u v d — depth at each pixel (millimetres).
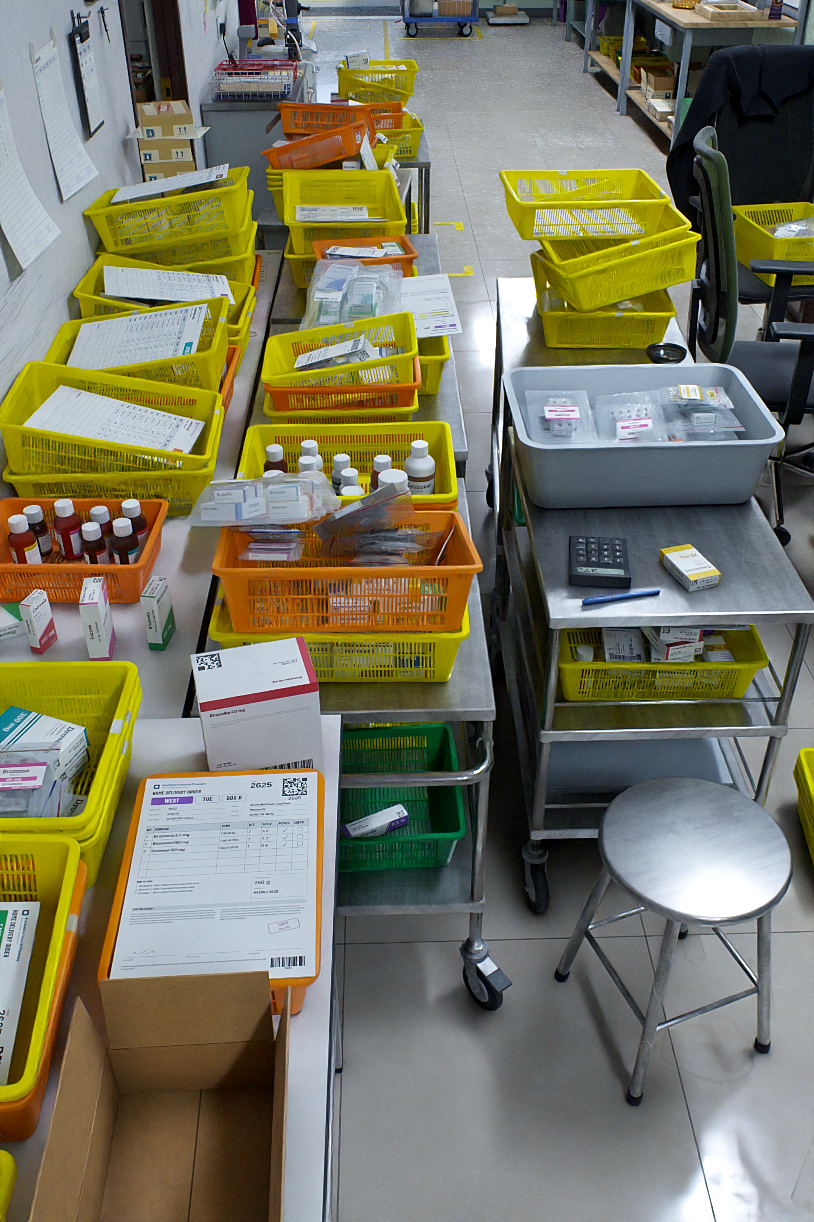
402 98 4406
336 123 3630
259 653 1422
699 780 1873
